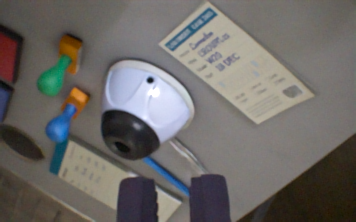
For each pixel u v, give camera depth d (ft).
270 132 2.516
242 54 2.233
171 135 2.554
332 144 2.406
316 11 1.945
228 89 2.416
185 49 2.344
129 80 2.484
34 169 3.780
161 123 2.490
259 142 2.599
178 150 2.839
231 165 2.819
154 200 0.654
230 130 2.621
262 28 2.104
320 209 8.546
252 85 2.338
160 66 2.495
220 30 2.187
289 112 2.373
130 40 2.450
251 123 2.525
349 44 1.988
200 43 2.283
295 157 2.571
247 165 2.765
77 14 2.465
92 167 3.346
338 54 2.042
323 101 2.245
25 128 3.413
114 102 2.493
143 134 2.451
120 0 2.297
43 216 4.373
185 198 3.235
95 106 2.927
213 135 2.700
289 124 2.427
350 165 7.534
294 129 2.437
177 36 2.307
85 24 2.492
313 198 8.414
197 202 0.632
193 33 2.258
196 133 2.743
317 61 2.109
